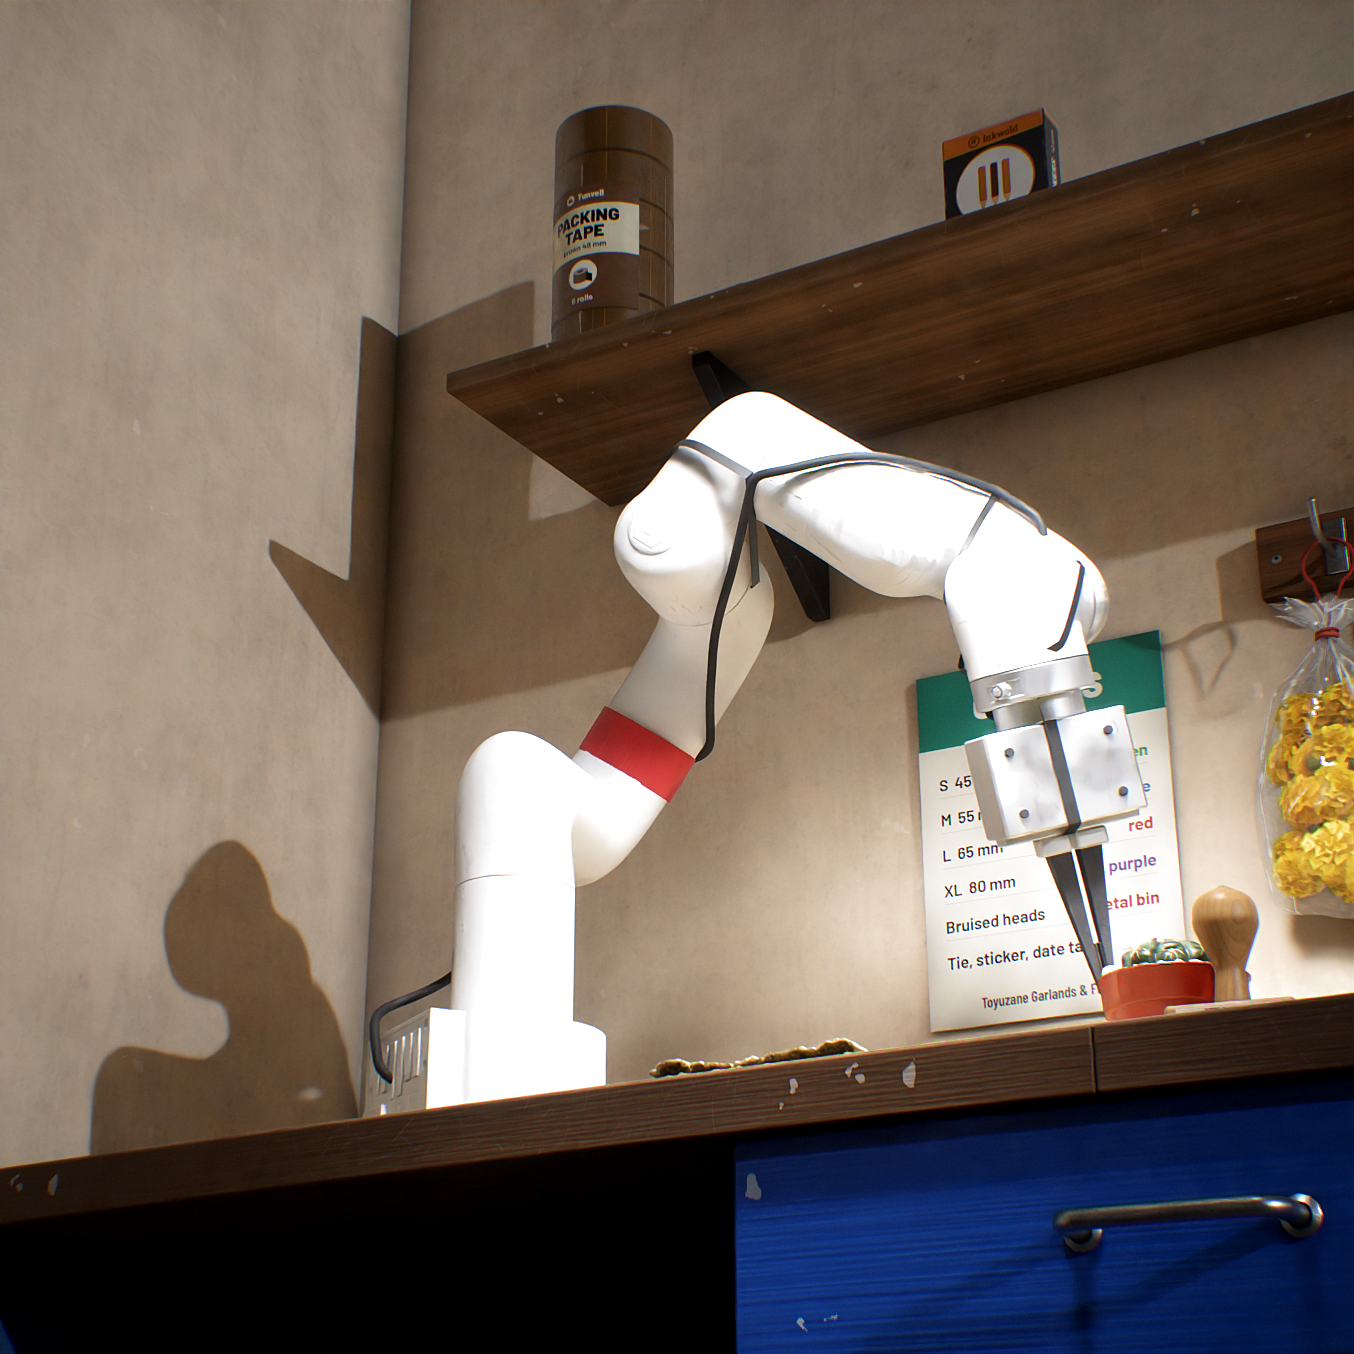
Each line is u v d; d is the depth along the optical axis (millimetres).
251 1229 1461
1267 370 1907
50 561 1930
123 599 1996
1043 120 1900
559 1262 1602
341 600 2260
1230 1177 1068
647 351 1937
